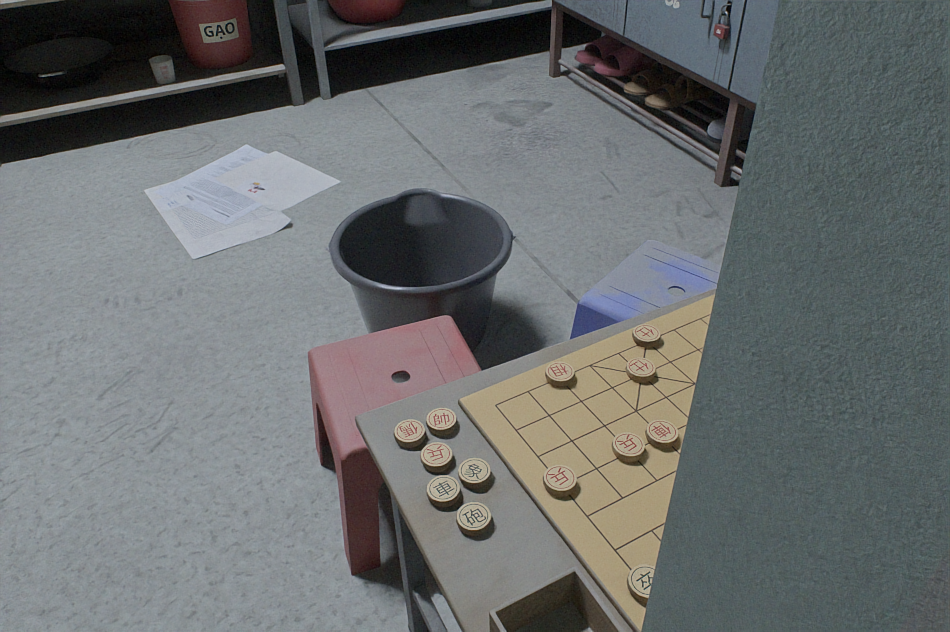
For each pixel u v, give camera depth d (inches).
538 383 34.21
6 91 93.27
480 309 57.82
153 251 74.46
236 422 56.48
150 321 65.98
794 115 4.17
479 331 59.94
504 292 68.20
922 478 4.11
